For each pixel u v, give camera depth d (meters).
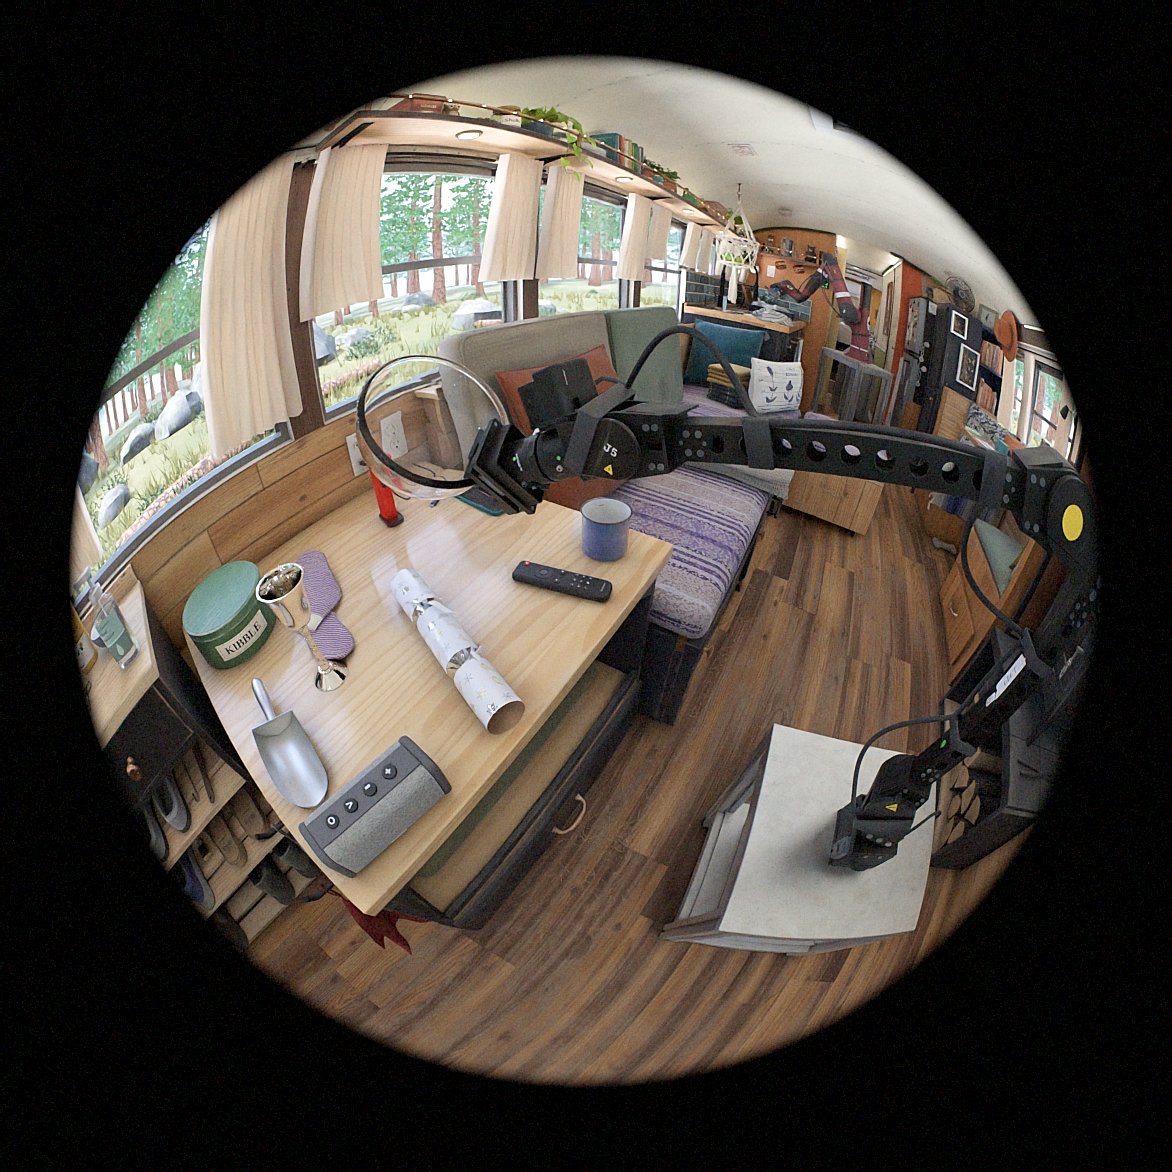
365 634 0.584
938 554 1.830
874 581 1.636
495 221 0.820
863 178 0.835
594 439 0.360
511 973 0.586
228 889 0.397
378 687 0.513
